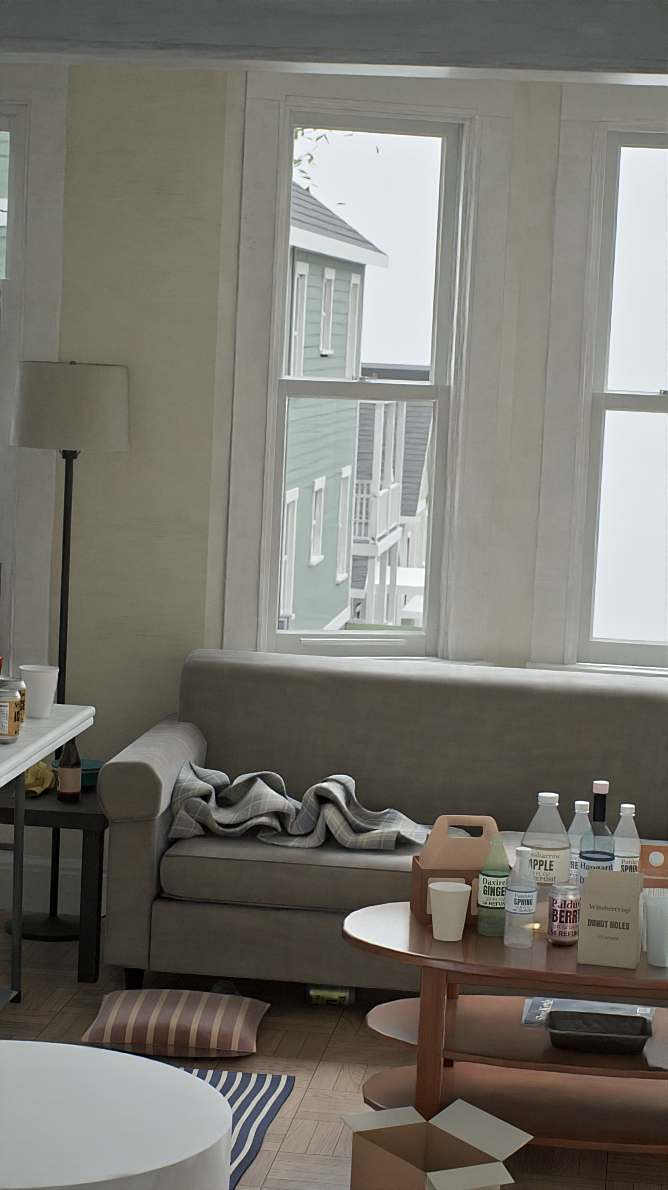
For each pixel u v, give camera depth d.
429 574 7.484
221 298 7.170
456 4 3.205
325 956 6.326
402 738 6.901
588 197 7.365
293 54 3.237
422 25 3.213
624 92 7.322
